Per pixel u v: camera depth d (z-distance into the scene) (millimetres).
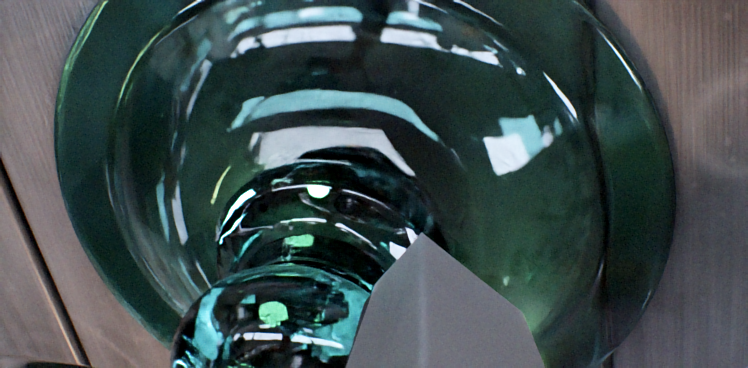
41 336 269
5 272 257
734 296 222
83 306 259
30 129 229
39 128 228
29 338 270
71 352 270
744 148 201
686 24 189
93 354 268
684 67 194
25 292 260
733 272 219
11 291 261
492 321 73
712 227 213
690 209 212
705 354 233
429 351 56
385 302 74
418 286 68
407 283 72
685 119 200
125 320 259
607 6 190
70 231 245
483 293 79
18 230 248
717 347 231
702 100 197
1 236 250
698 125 200
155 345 262
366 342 70
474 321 69
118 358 268
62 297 259
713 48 191
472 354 62
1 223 248
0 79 223
